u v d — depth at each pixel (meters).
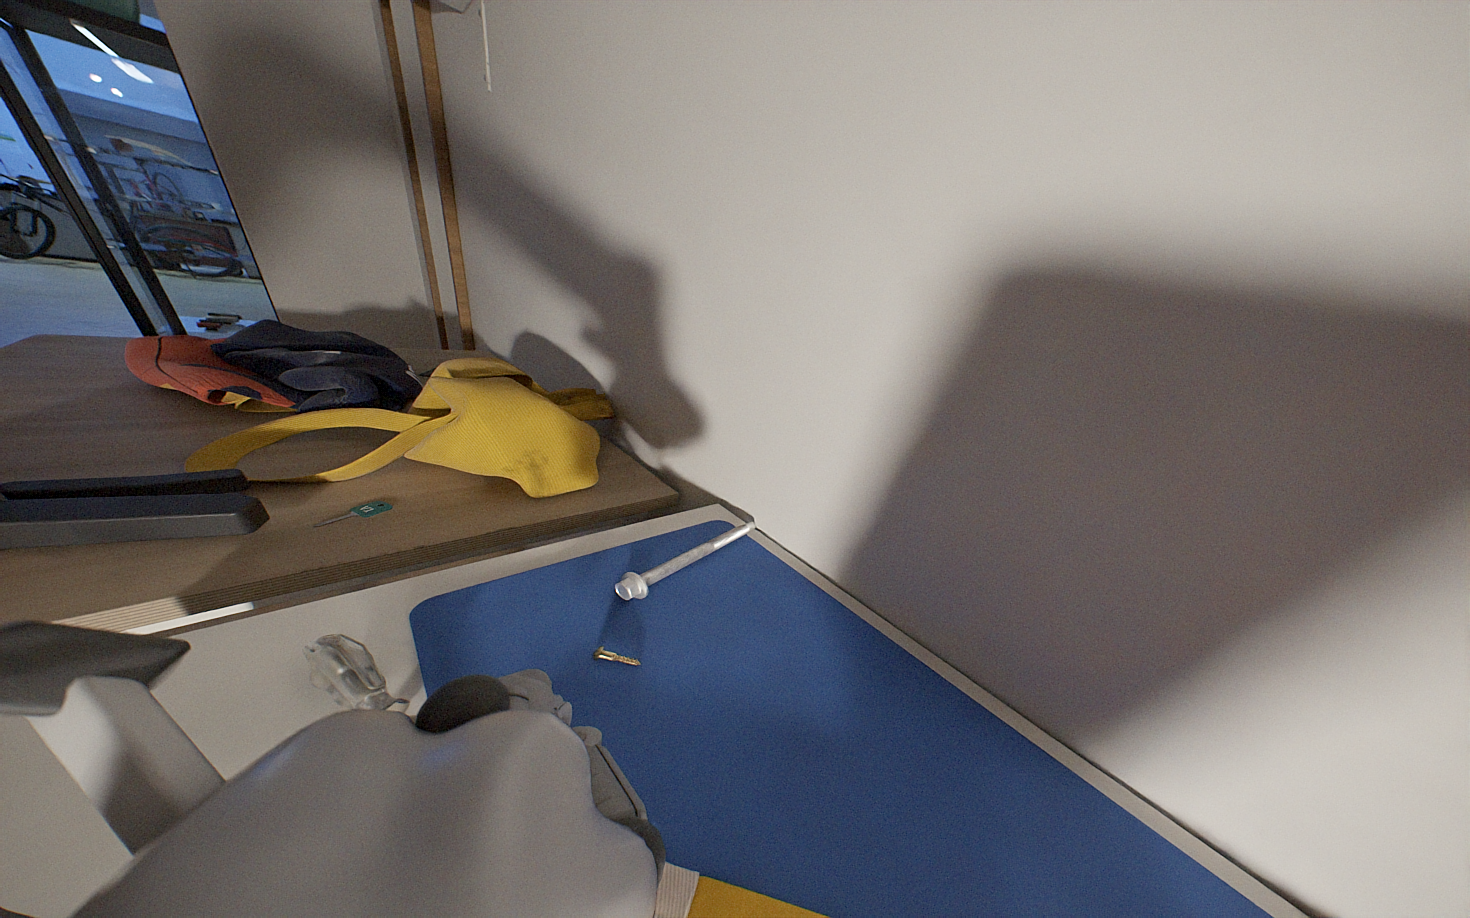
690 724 0.210
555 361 0.725
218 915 0.056
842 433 0.306
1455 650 0.140
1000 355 0.220
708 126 0.337
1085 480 0.204
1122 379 0.186
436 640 0.231
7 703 0.072
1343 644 0.157
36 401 0.443
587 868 0.075
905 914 0.155
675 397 0.464
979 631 0.262
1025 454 0.221
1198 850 0.194
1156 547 0.190
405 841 0.068
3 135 7.820
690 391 0.440
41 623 0.078
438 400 0.489
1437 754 0.147
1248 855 0.191
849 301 0.278
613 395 0.582
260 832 0.066
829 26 0.247
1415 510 0.139
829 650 0.270
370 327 1.624
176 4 1.038
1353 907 0.170
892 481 0.284
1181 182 0.161
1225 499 0.171
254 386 0.486
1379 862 0.162
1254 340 0.156
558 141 0.534
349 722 0.090
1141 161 0.167
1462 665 0.139
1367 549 0.148
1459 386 0.129
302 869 0.062
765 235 0.318
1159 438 0.182
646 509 0.464
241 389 0.469
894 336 0.260
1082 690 0.226
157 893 0.058
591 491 0.452
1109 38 0.166
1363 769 0.160
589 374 0.627
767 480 0.380
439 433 0.378
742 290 0.350
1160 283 0.171
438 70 0.854
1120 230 0.176
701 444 0.446
